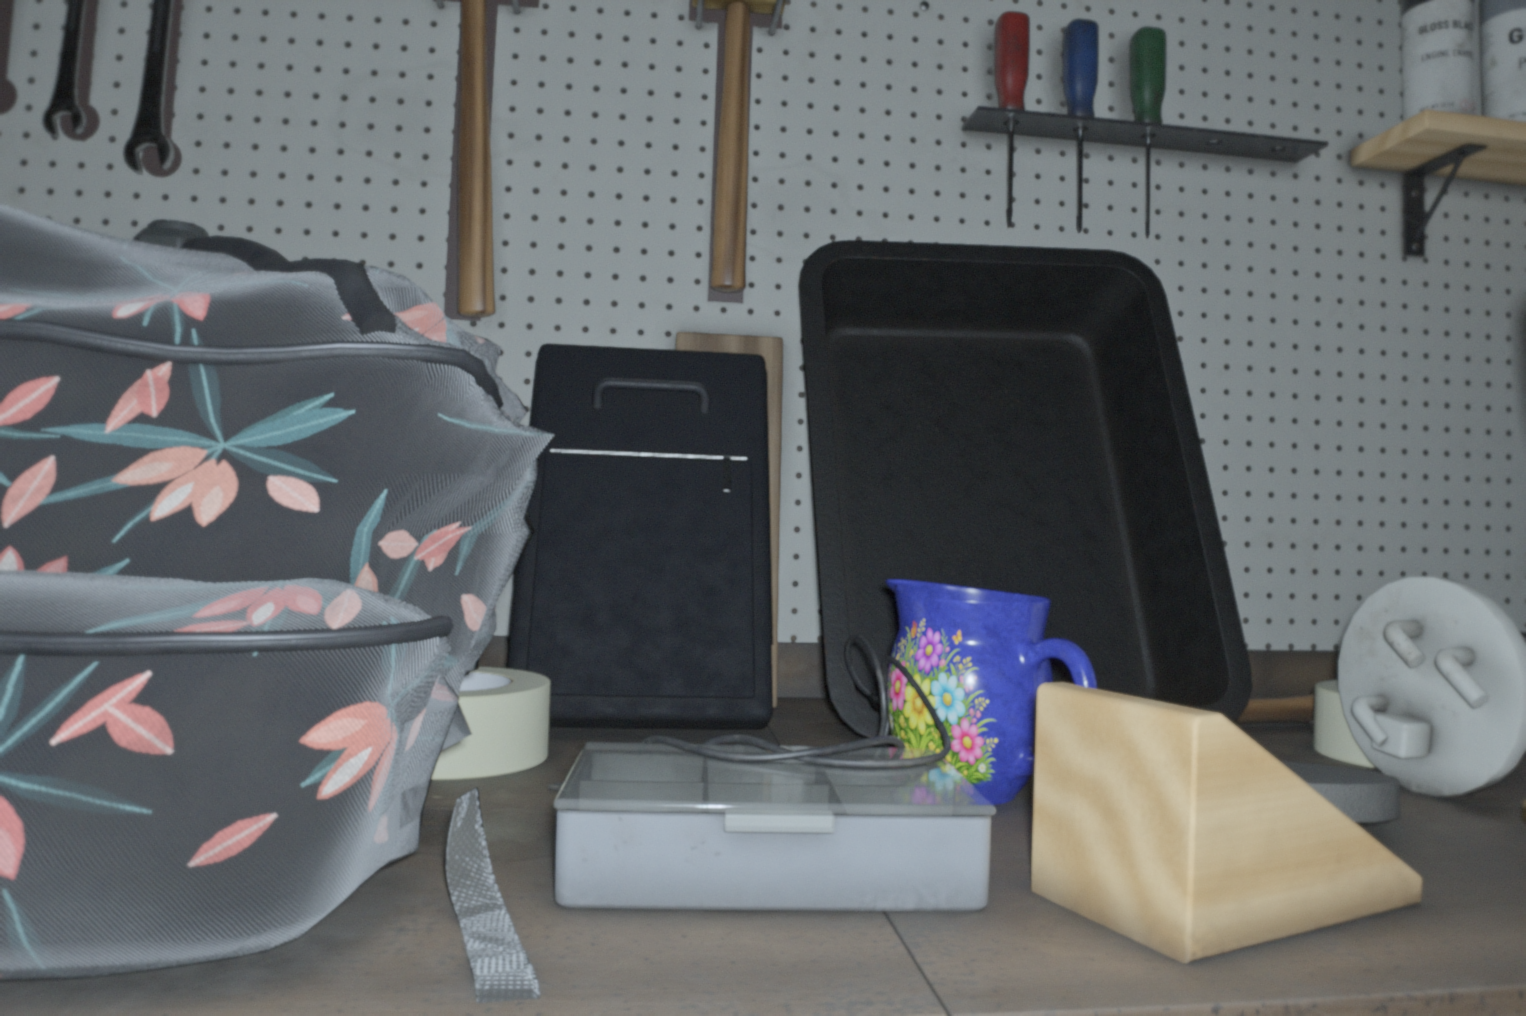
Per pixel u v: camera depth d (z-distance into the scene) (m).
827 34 0.973
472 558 0.444
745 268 0.922
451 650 0.431
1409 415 1.036
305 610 0.357
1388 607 0.673
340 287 0.399
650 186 0.948
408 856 0.464
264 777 0.324
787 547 0.953
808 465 0.958
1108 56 1.008
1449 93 0.957
